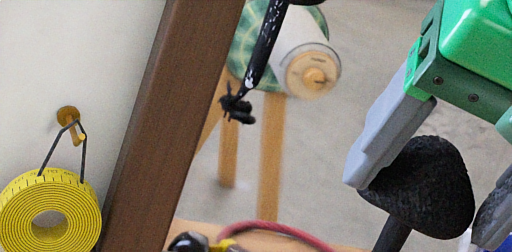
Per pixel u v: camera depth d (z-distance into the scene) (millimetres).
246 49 802
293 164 846
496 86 600
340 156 850
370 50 820
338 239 880
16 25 777
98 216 806
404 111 630
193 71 787
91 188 811
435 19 620
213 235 857
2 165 816
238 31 795
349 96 832
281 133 833
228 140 828
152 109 793
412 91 620
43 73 794
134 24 792
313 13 800
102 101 811
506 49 584
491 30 580
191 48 780
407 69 630
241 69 807
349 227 877
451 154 677
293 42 806
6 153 813
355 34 813
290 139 837
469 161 873
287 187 853
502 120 529
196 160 829
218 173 837
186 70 786
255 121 826
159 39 782
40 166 822
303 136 838
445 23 599
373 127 647
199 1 768
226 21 777
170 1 775
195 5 768
